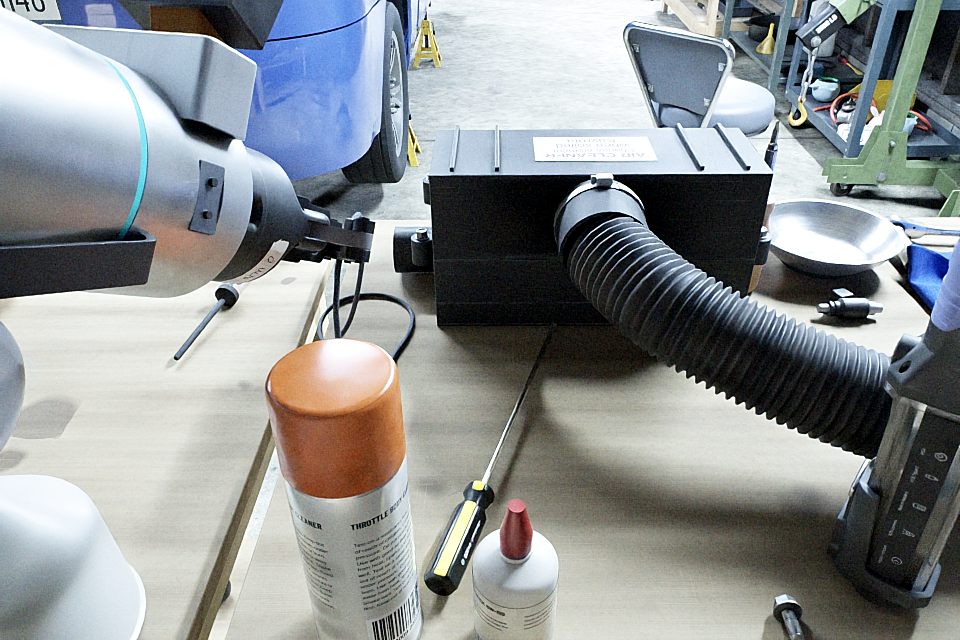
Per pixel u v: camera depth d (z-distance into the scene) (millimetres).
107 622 507
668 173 659
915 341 393
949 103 3144
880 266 838
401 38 2831
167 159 297
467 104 4032
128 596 535
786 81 3666
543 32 5326
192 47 311
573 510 552
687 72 2094
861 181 2846
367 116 2219
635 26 2109
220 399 758
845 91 3609
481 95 4157
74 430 723
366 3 2108
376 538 389
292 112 1988
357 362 370
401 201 3032
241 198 344
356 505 371
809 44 2298
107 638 509
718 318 531
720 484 571
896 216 870
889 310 764
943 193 2754
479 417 638
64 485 521
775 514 546
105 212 275
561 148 710
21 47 242
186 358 816
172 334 855
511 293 729
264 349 828
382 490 376
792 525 537
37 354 827
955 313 360
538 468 588
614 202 618
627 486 571
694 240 693
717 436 615
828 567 507
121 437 713
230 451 695
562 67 4589
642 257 564
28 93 238
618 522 542
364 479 364
